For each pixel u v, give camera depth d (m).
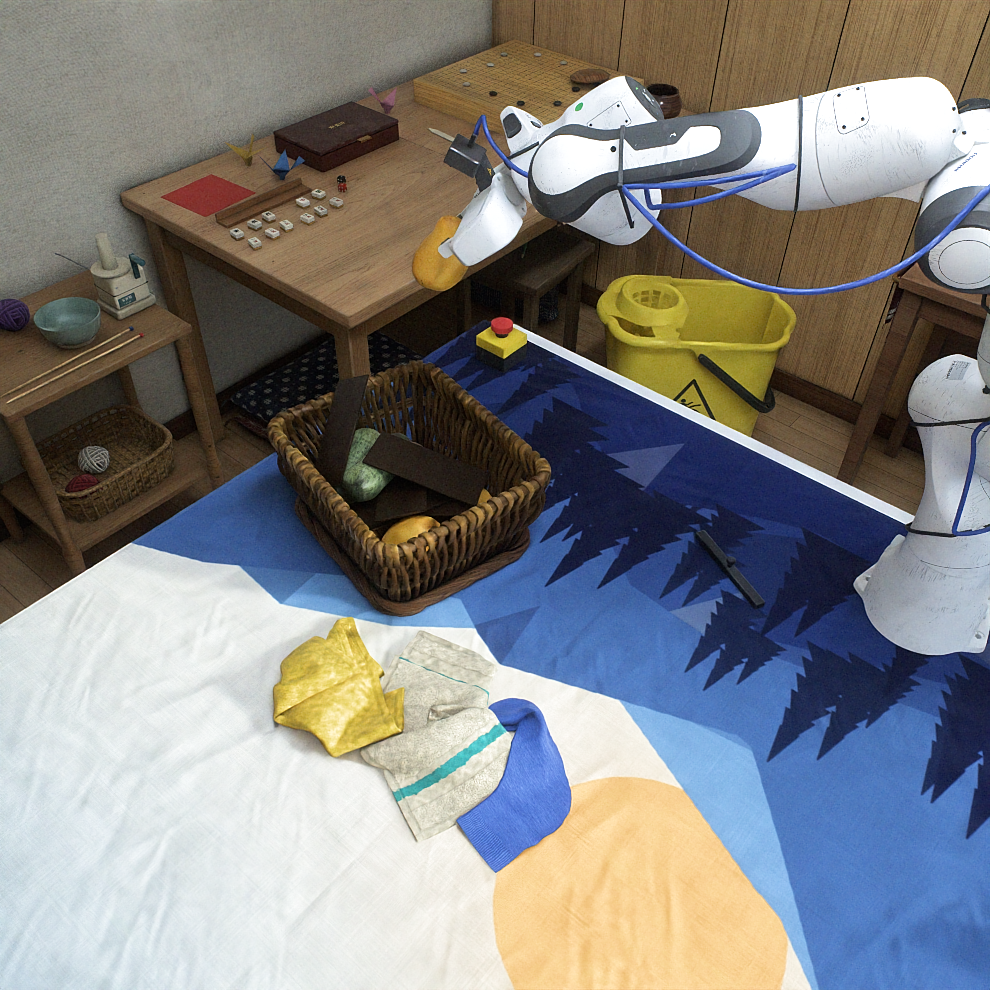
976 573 1.225
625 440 1.633
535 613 1.352
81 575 1.386
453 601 1.365
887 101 0.886
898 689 1.273
